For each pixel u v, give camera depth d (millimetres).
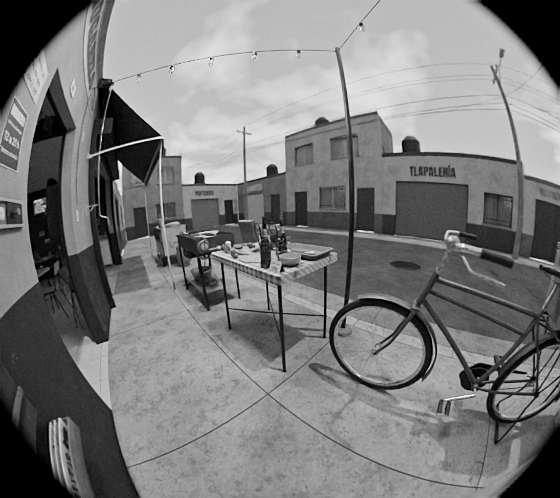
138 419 621
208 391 977
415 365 1059
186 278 2458
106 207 3643
